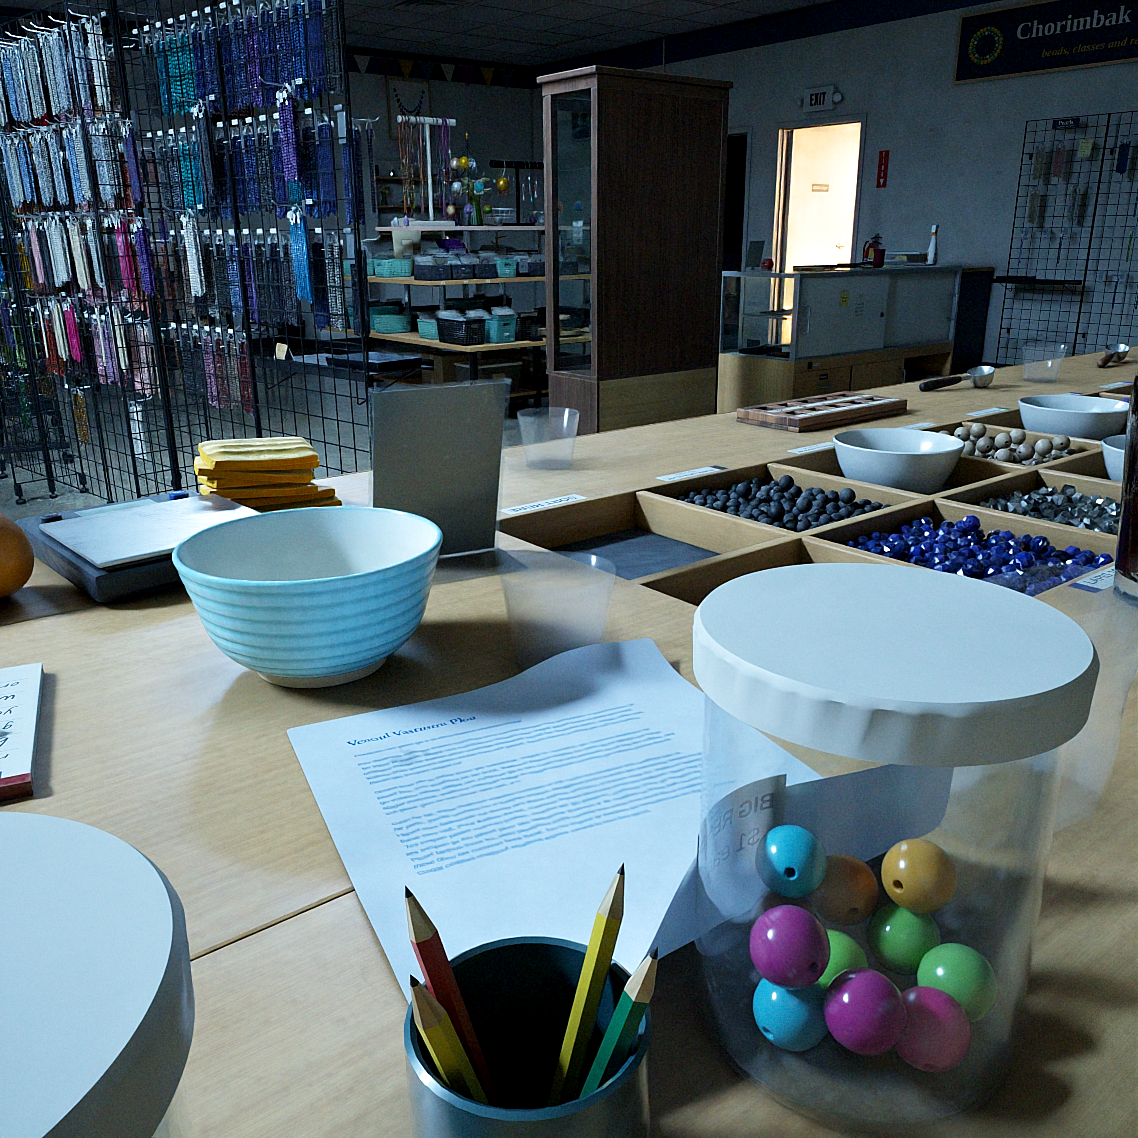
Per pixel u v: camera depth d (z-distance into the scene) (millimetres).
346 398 7391
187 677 576
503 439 5864
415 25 9606
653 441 1217
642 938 358
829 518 934
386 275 6769
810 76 9051
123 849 179
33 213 4064
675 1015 324
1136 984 336
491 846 413
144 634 639
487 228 6863
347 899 382
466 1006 267
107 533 740
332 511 639
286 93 2687
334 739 502
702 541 926
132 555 689
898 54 8354
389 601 533
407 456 728
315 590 506
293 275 2953
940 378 1715
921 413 1388
